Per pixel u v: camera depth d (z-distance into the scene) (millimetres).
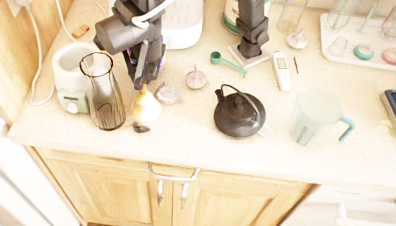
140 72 666
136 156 831
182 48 1000
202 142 842
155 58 688
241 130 806
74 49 837
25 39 843
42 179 1100
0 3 726
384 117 922
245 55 986
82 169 1028
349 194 920
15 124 837
